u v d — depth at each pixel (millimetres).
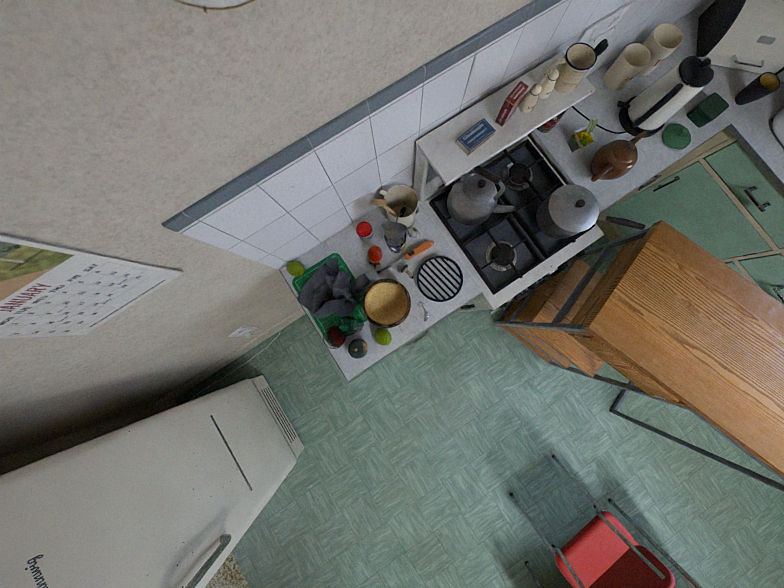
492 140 757
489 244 1041
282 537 1719
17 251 399
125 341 829
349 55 446
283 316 1674
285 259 967
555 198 912
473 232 1049
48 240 421
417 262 1008
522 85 683
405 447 1776
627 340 883
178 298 793
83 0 246
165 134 388
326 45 410
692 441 1758
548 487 1736
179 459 979
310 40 391
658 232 925
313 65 426
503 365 1831
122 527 735
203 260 704
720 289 899
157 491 859
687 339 880
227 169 503
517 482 1742
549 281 1640
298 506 1740
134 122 353
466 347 1849
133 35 284
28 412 857
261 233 737
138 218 482
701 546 1682
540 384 1814
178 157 429
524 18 590
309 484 1755
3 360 590
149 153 398
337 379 1833
